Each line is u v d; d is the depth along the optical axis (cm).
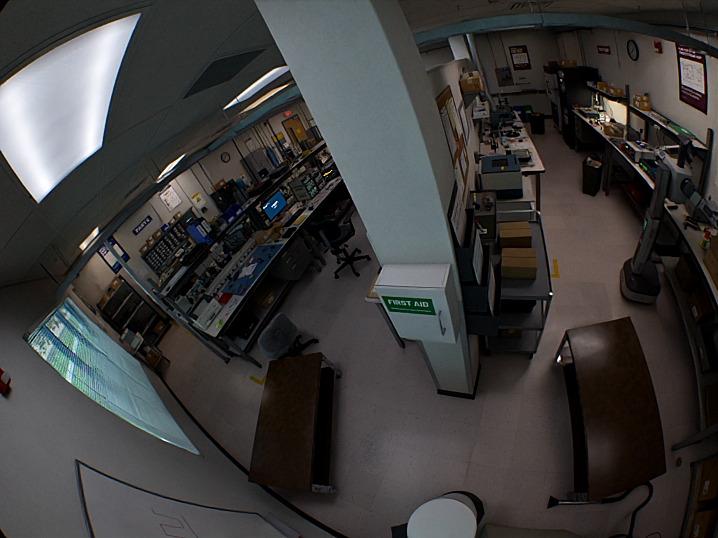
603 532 53.0
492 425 158.4
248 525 86.6
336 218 463.0
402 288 89.3
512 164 195.9
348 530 130.2
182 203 526.2
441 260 89.6
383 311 204.1
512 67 488.2
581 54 272.2
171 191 495.4
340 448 188.5
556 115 430.8
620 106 216.2
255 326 321.8
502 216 220.0
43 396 41.1
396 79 50.7
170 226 483.6
